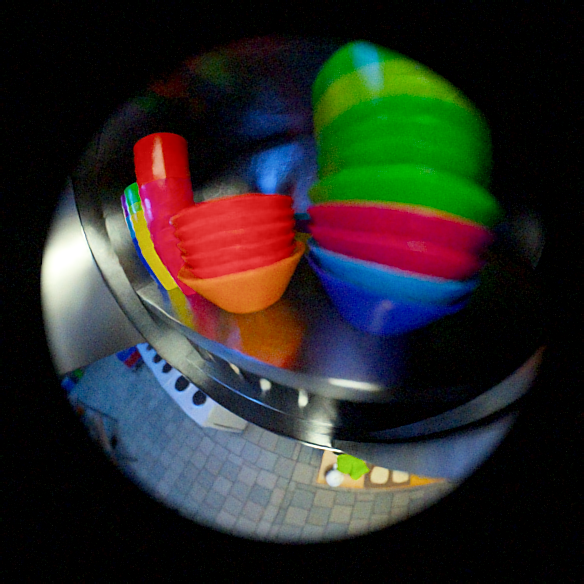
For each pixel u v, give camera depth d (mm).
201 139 140
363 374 68
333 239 60
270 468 670
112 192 92
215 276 87
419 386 52
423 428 64
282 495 419
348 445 98
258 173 261
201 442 784
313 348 90
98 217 82
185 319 119
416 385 53
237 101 78
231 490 393
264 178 265
